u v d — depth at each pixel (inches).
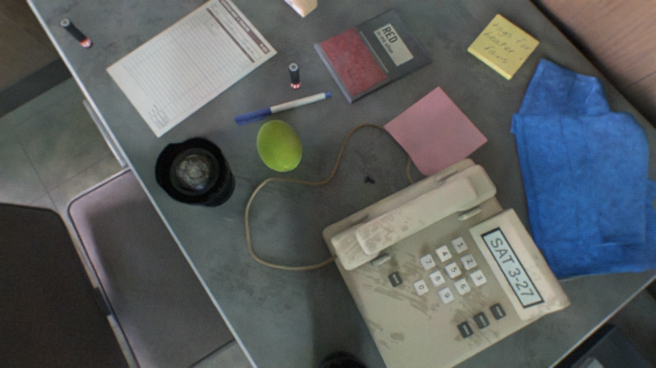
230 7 20.86
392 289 15.78
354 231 15.41
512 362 16.67
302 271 17.54
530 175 18.37
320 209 18.24
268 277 17.46
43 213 27.04
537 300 15.14
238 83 19.80
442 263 16.04
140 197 29.39
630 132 17.27
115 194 29.60
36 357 19.83
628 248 17.10
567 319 17.11
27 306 21.12
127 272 28.05
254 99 19.59
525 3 21.07
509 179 18.65
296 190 18.45
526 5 21.04
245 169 18.69
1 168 48.88
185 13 20.78
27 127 50.24
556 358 16.72
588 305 17.26
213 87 19.71
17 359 18.83
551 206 17.65
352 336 16.88
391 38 20.39
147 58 20.08
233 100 19.57
